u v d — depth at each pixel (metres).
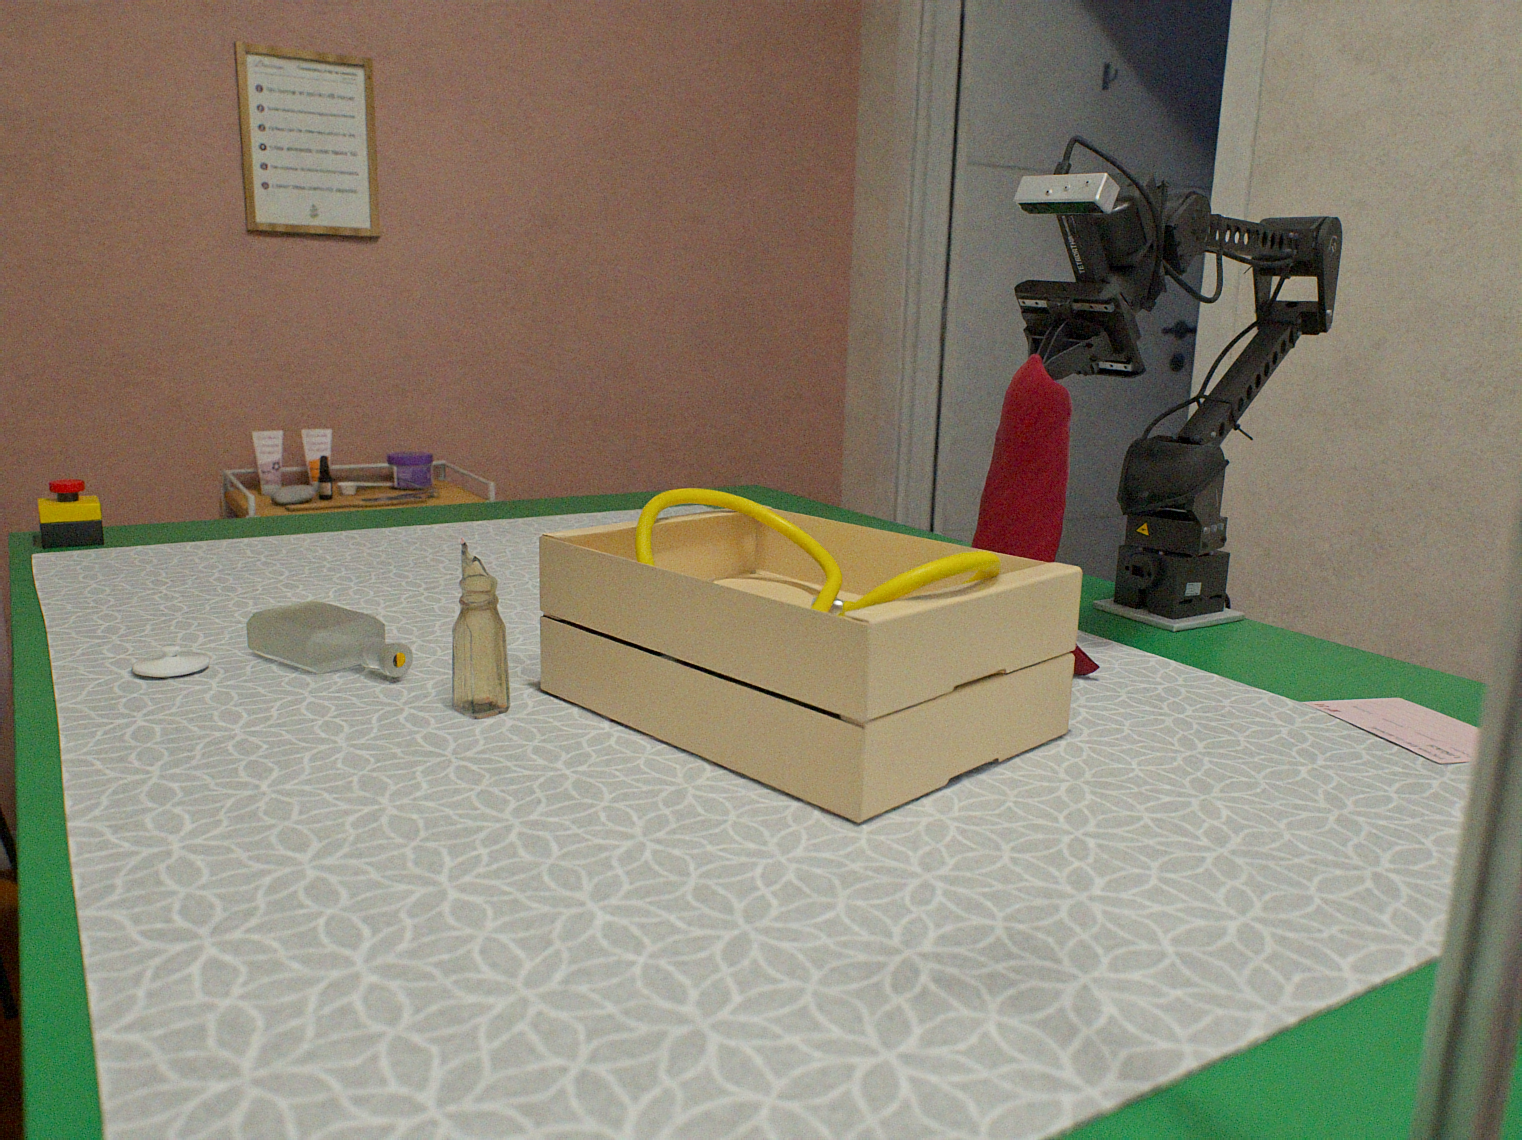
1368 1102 0.515
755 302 2.828
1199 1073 0.532
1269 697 1.046
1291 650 1.208
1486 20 1.627
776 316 2.864
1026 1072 0.523
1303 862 0.732
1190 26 2.969
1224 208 1.996
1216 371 2.039
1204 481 1.242
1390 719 0.997
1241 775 0.867
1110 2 2.826
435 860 0.702
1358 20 1.781
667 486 2.809
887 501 2.881
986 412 2.890
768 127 2.752
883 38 2.754
